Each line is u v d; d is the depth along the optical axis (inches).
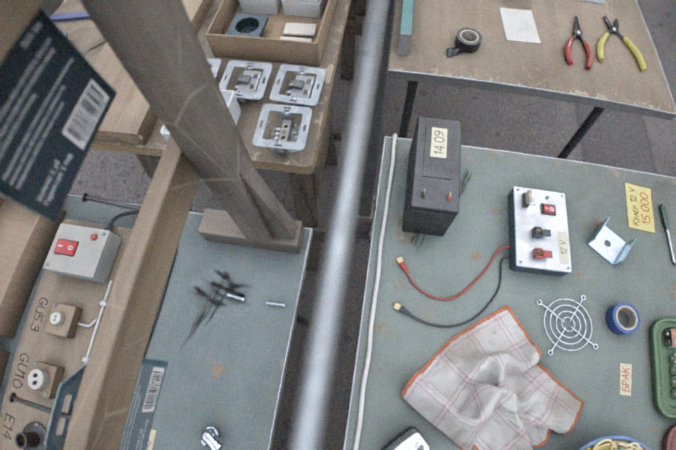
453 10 29.10
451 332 20.28
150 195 12.20
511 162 24.61
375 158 16.82
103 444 9.94
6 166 7.35
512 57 26.95
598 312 20.50
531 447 17.36
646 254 21.84
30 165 7.95
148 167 38.01
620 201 23.36
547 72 26.36
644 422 17.94
